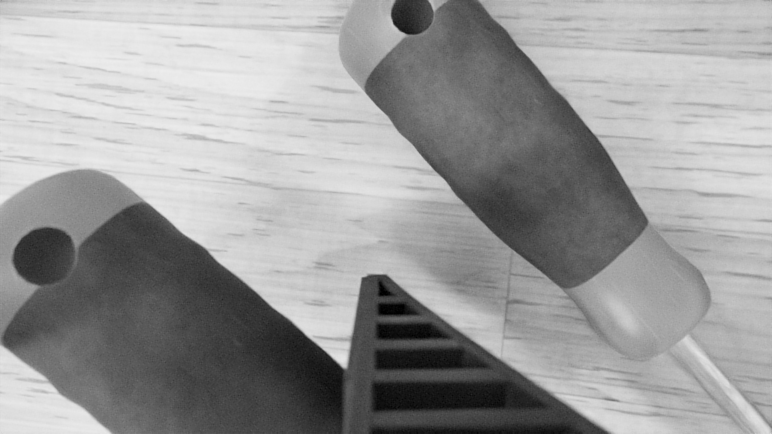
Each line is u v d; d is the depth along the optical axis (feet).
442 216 0.536
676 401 0.514
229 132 0.561
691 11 0.499
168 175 0.572
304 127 0.550
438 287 0.539
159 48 0.567
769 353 0.501
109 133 0.578
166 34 0.566
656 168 0.508
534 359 0.529
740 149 0.498
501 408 0.236
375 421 0.201
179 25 0.564
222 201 0.565
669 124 0.505
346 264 0.550
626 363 0.518
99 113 0.579
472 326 0.536
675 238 0.508
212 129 0.563
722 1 0.495
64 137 0.585
